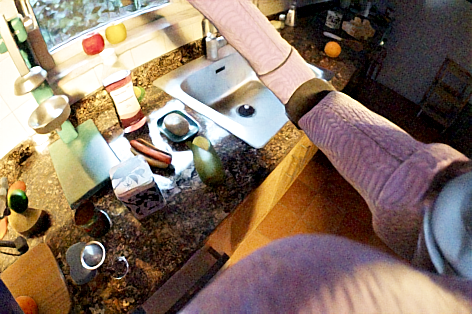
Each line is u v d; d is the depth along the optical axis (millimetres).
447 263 74
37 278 310
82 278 325
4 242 227
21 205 366
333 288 51
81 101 619
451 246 76
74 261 343
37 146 553
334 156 235
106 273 356
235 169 519
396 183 136
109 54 417
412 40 1868
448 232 83
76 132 540
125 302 325
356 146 198
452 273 70
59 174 469
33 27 275
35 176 487
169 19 751
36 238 379
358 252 65
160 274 365
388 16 1762
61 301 293
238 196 474
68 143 536
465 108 1635
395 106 2194
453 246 75
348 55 956
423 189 114
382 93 2348
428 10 1515
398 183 135
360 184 190
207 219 439
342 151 217
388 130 183
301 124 314
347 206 1416
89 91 642
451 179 112
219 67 869
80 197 433
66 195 434
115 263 338
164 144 565
